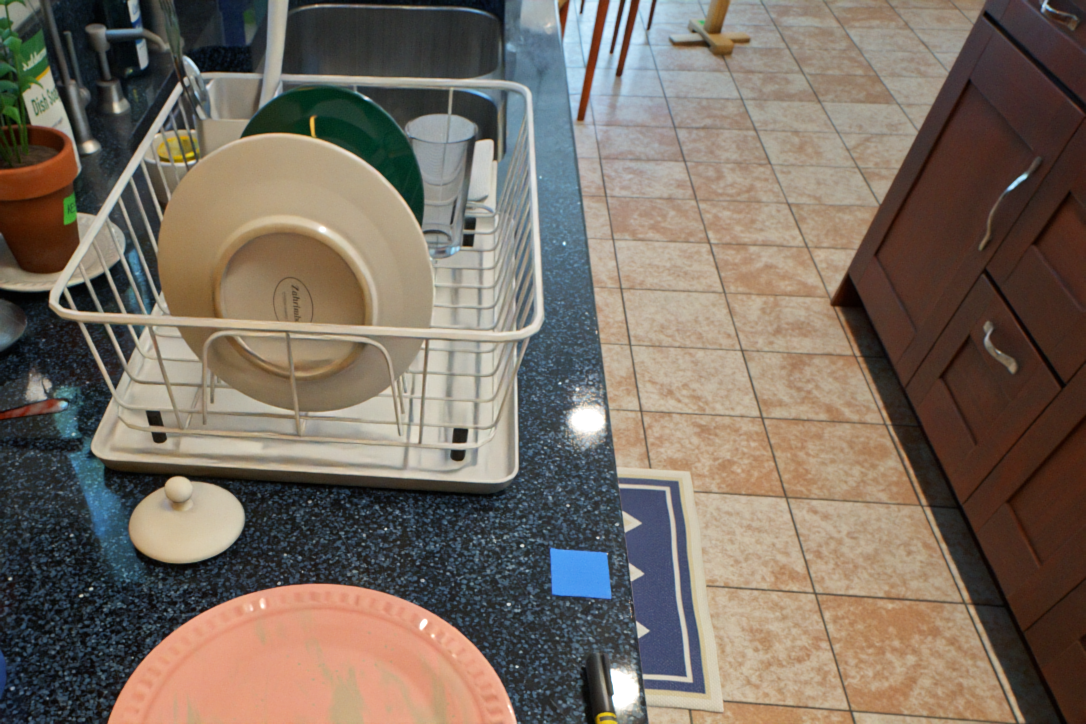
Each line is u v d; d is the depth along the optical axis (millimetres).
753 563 1787
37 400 646
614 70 3500
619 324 2346
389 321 503
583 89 3100
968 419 1746
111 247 758
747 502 1901
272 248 465
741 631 1674
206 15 1188
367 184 438
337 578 530
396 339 517
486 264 756
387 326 505
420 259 472
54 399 613
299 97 539
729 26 3813
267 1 1224
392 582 528
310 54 1383
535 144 919
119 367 671
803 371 2204
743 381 2179
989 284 1704
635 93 3349
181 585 528
